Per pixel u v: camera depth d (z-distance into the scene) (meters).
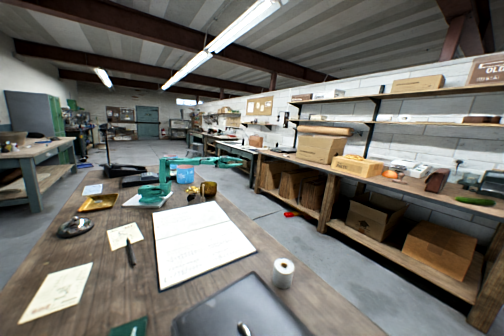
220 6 1.842
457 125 1.370
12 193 1.847
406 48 2.574
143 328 0.301
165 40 2.190
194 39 2.428
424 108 1.613
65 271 0.402
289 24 2.111
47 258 0.437
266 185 2.460
